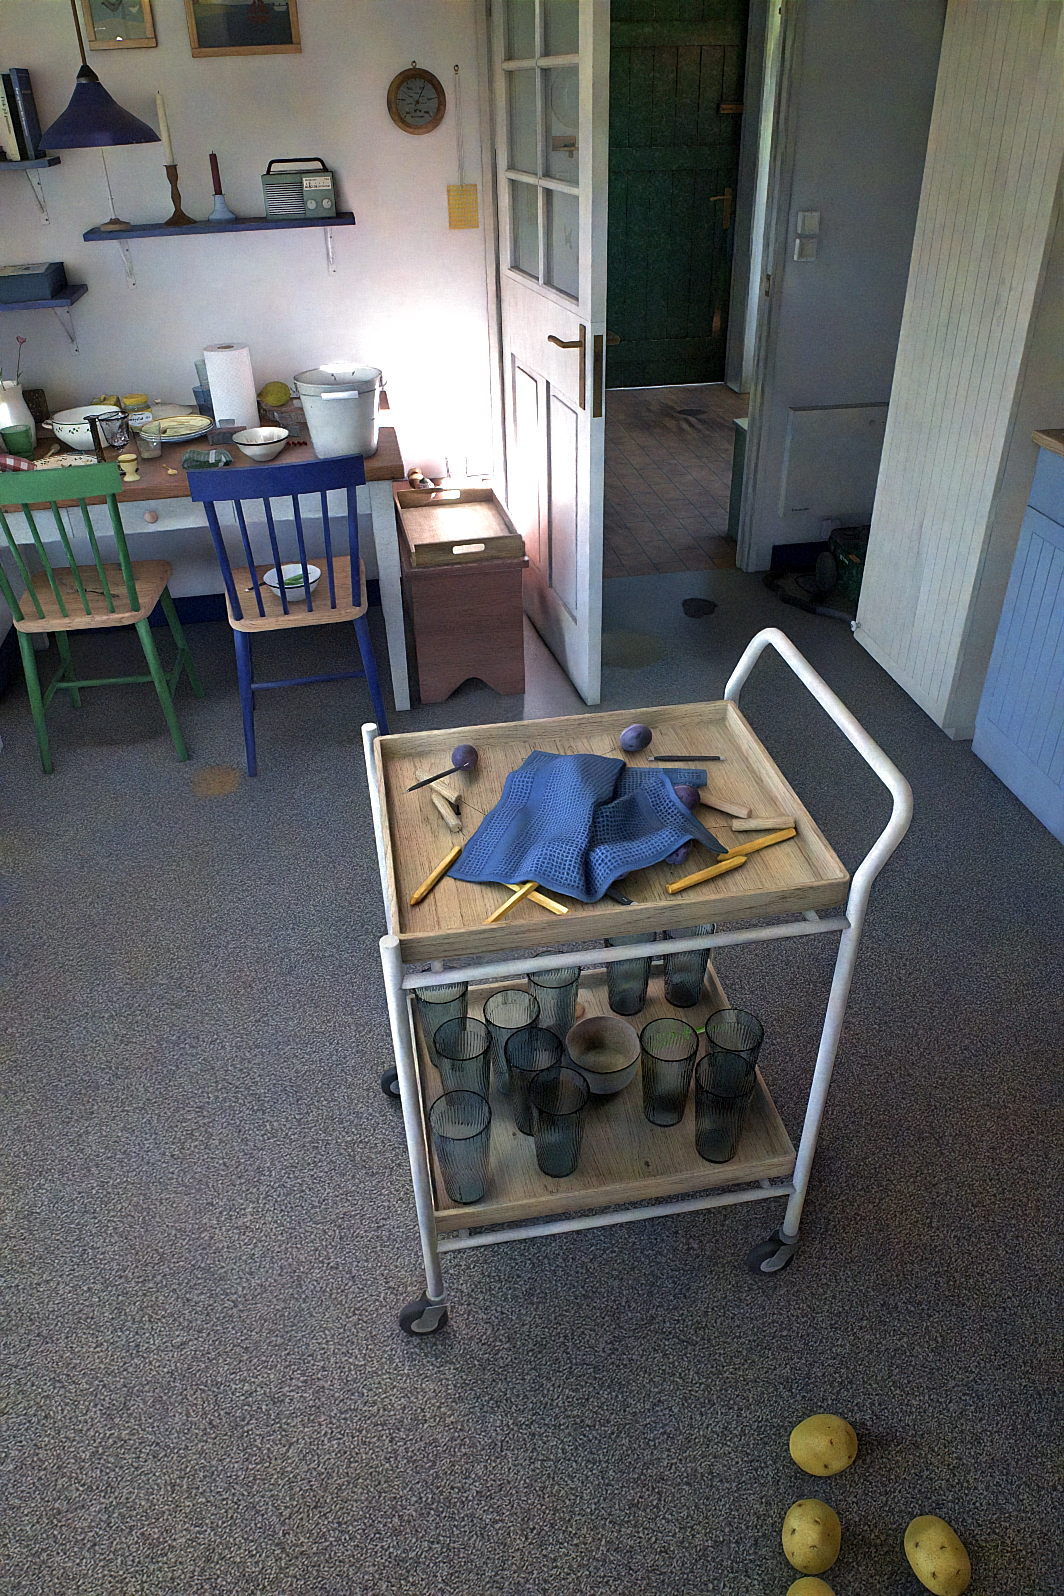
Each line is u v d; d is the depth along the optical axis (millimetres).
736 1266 1703
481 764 1539
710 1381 1551
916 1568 1300
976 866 2533
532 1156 1603
